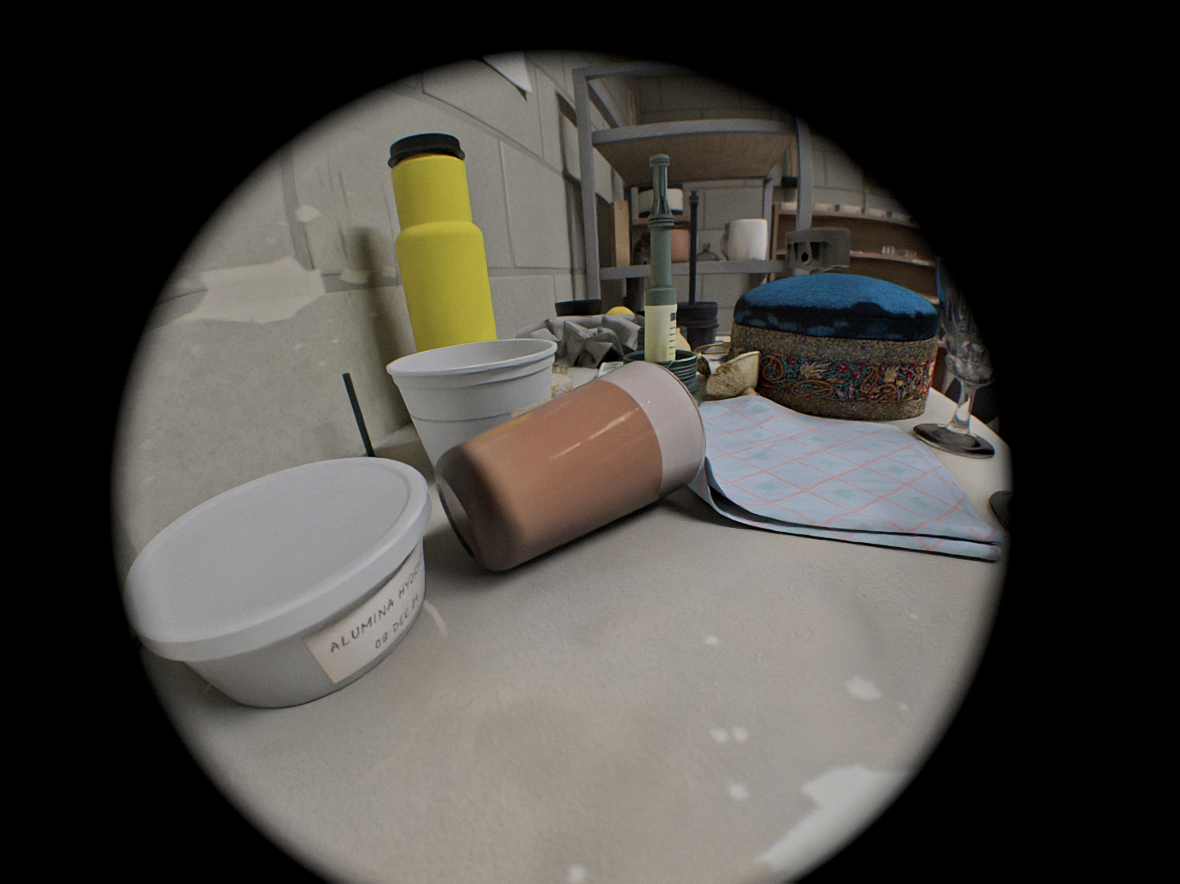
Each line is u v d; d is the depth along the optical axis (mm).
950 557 156
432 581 178
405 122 339
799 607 145
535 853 84
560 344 597
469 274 303
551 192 720
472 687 128
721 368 325
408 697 126
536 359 234
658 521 205
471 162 460
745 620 142
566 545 193
